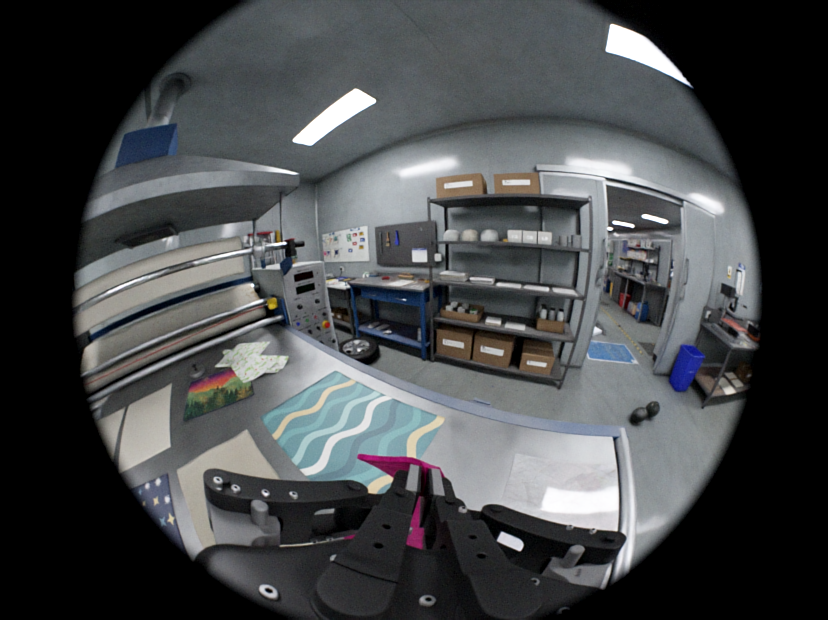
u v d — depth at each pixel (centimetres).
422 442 35.4
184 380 36.8
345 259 330.9
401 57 68.2
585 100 68.0
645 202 216.6
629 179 91.8
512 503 18.6
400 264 274.1
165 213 36.0
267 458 25.2
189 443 16.7
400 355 240.1
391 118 158.4
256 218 129.3
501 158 167.4
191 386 35.7
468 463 29.2
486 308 225.8
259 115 89.8
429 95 119.2
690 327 67.8
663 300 187.9
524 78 74.2
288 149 176.8
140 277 19.5
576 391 139.9
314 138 168.7
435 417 42.5
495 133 159.4
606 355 177.9
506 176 136.5
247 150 137.4
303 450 30.2
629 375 129.0
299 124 132.0
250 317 96.0
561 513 12.8
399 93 115.0
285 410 40.8
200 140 68.2
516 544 10.5
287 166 225.7
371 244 292.6
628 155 83.8
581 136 109.5
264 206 103.5
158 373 31.1
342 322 304.0
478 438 35.1
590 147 109.0
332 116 134.0
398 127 179.6
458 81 96.0
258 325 84.5
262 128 111.7
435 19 30.7
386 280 254.2
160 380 28.6
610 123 77.7
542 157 143.9
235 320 86.7
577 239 124.6
